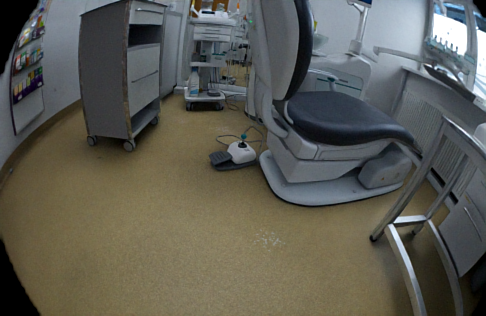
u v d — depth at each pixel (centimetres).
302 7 41.1
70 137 99.9
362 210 92.3
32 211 42.9
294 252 68.2
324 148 75.0
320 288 55.6
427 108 137.1
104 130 92.2
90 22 55.0
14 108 42.4
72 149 90.1
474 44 61.2
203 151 114.8
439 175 129.3
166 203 77.4
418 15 130.9
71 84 118.2
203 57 155.4
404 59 171.8
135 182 83.0
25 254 22.8
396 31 153.5
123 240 56.9
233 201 86.2
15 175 48.2
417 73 150.9
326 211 89.1
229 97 201.9
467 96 64.1
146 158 99.6
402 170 102.8
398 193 109.7
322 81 119.9
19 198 40.7
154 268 52.2
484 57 52.4
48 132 97.5
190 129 135.0
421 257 64.7
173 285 49.2
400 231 80.6
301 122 74.2
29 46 35.0
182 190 85.8
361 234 78.4
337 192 96.1
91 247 48.7
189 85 152.8
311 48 49.8
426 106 138.4
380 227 71.3
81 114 132.2
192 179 93.2
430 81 141.2
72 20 79.7
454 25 83.8
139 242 58.6
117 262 48.8
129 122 90.3
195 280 52.8
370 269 62.1
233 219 77.7
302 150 74.6
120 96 82.0
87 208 61.8
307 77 116.0
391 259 65.8
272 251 67.6
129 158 96.5
